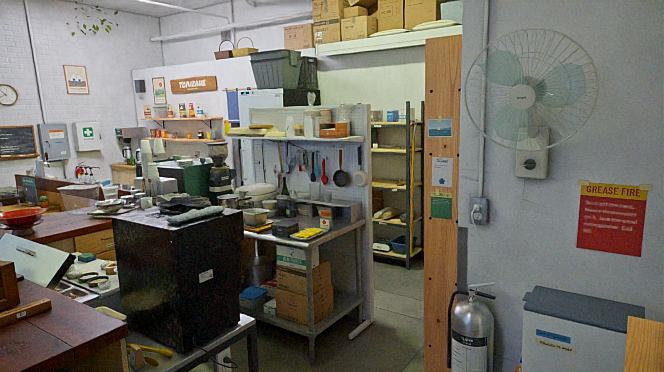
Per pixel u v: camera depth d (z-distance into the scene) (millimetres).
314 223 3390
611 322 1449
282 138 3458
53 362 1385
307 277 2978
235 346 3368
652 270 1592
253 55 5227
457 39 2009
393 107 5036
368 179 3415
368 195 3433
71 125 7152
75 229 2879
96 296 2173
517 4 1701
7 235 2469
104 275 2426
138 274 1931
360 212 3460
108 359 1654
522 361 1609
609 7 1541
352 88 5311
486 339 1826
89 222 3045
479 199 1860
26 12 6532
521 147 1718
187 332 1826
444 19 4767
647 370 780
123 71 7784
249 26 7004
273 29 6731
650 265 1592
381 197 5255
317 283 3146
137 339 1967
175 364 1763
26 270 2170
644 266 1603
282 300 3221
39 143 6803
